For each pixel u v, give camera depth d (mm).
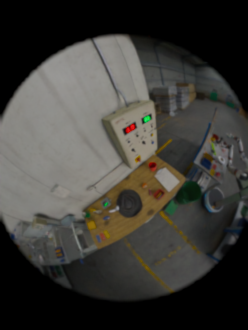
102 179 839
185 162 1742
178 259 633
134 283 497
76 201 818
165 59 1825
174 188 784
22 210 333
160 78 3101
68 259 513
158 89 2882
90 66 193
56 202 633
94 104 390
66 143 438
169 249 847
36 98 147
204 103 3638
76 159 554
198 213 1009
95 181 819
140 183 973
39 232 628
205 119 2379
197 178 1244
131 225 718
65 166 523
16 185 251
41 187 447
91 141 547
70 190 678
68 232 994
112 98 421
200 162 867
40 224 425
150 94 3765
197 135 2050
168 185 827
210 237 581
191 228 915
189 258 542
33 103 151
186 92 2890
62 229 929
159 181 896
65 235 880
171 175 878
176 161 1862
